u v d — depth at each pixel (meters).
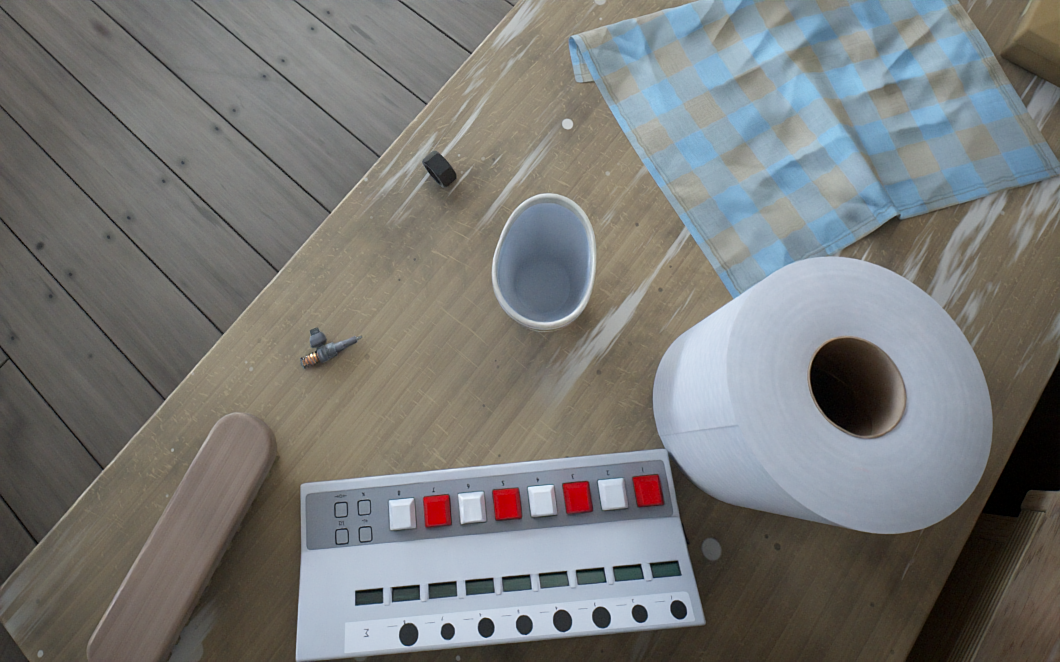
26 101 1.782
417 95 1.724
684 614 0.534
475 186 0.713
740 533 0.588
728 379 0.425
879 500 0.397
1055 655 0.492
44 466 1.462
